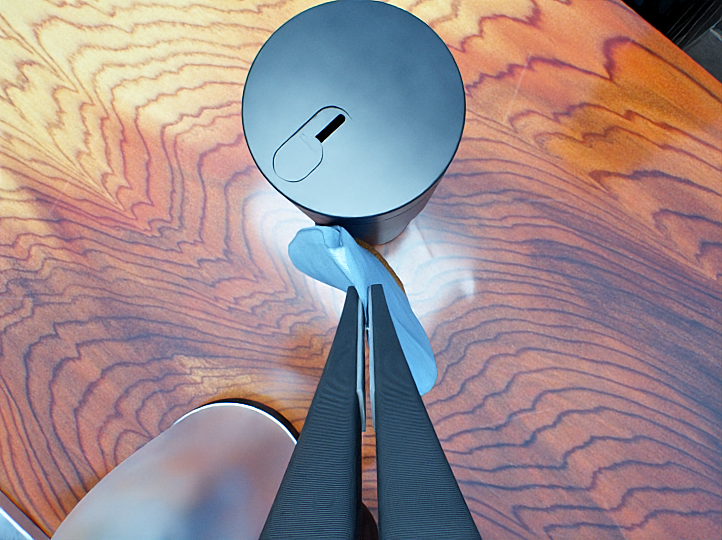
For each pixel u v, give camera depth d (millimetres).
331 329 381
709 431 369
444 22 386
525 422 374
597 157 378
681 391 371
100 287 389
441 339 378
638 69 379
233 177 388
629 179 377
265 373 382
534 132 380
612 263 375
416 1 387
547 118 380
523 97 382
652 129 377
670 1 1159
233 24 392
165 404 384
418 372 168
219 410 346
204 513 226
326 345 381
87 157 393
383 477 83
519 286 377
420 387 172
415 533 72
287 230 385
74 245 391
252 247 386
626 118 378
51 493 385
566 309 376
